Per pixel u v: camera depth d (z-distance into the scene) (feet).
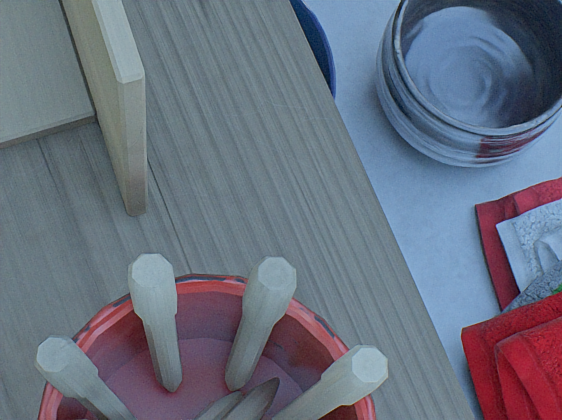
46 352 1.016
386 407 1.294
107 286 1.328
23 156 1.366
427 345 1.312
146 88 1.388
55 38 1.376
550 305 2.107
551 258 2.217
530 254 2.232
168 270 1.035
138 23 1.410
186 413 1.278
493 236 2.289
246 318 1.102
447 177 2.350
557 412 2.071
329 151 1.370
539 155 2.363
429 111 2.142
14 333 1.313
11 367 1.303
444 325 2.273
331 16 2.438
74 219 1.347
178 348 1.189
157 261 1.036
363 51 2.419
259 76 1.393
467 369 2.251
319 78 1.397
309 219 1.349
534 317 2.110
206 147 1.370
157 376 1.233
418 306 1.325
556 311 2.101
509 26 2.362
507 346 2.067
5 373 1.301
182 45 1.403
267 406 1.237
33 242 1.340
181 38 1.405
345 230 1.346
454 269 2.302
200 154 1.368
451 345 2.263
